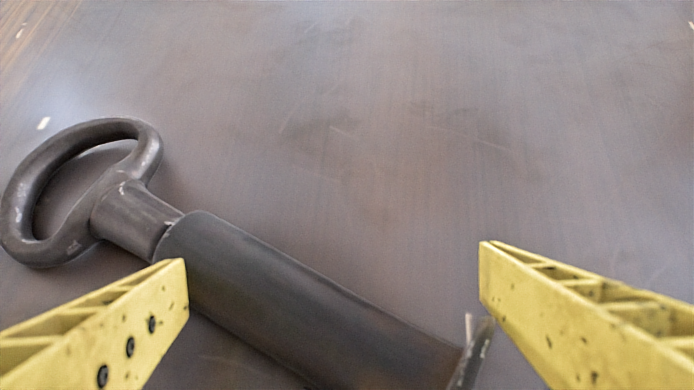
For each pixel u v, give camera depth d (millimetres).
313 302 96
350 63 179
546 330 72
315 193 143
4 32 191
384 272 128
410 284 126
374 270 128
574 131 158
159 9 200
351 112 164
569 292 66
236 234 110
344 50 184
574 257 130
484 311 121
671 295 124
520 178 147
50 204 141
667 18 195
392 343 89
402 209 140
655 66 177
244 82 173
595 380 59
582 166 149
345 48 184
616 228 136
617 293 68
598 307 60
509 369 113
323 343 91
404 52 183
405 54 182
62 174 148
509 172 148
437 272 128
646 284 126
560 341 68
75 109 165
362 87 171
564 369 67
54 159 142
